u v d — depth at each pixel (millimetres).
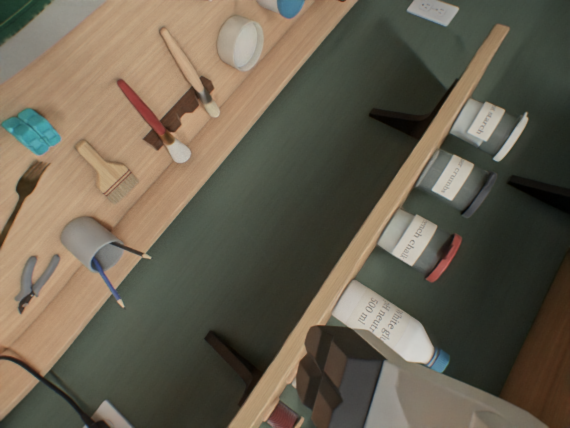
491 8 835
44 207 539
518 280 598
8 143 446
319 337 73
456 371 559
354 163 723
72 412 607
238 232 697
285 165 742
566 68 746
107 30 474
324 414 66
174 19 557
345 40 852
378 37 843
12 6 385
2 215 489
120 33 493
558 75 742
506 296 591
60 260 624
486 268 613
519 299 587
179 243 703
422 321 594
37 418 612
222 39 654
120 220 703
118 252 628
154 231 684
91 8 440
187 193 707
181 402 592
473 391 58
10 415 621
